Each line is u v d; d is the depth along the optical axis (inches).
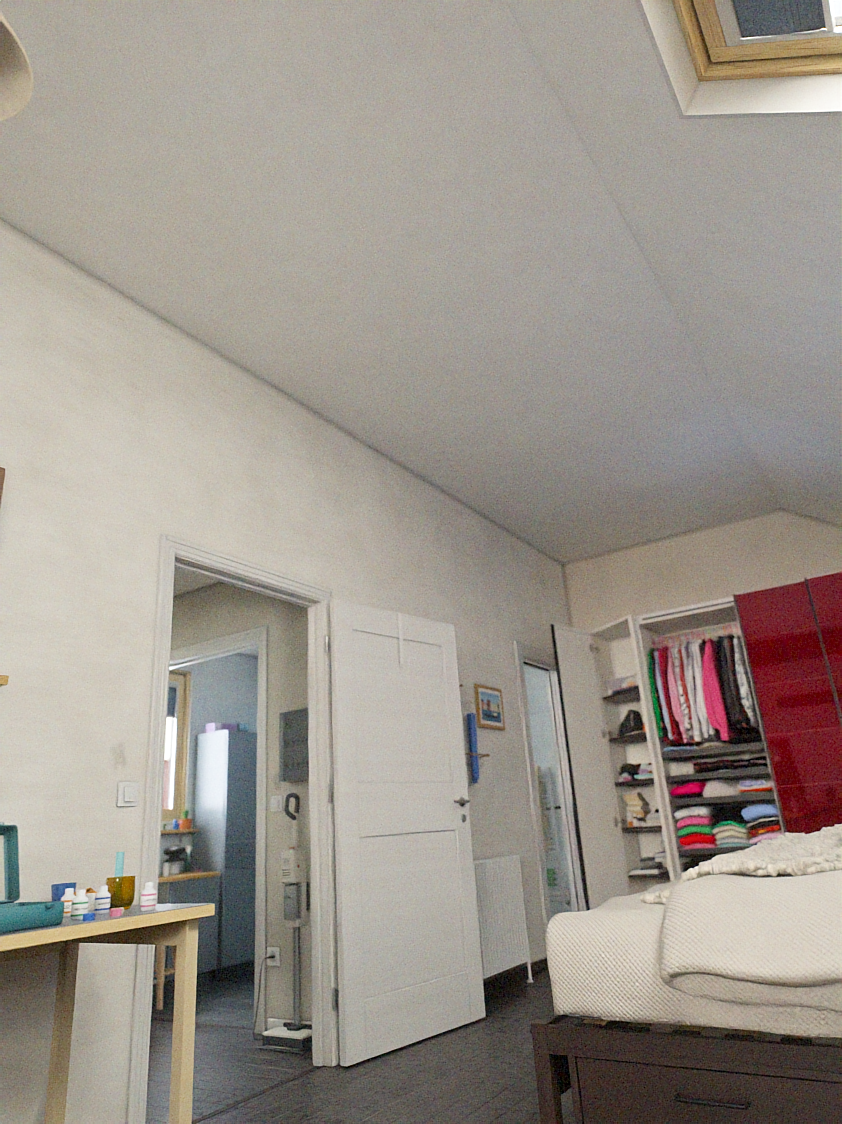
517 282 130.27
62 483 108.17
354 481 172.33
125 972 98.61
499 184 110.04
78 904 73.42
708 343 147.27
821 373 138.72
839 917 72.73
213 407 138.62
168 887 203.07
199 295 128.06
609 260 126.62
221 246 117.88
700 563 247.27
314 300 131.18
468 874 156.09
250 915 222.47
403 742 153.49
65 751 98.94
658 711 219.21
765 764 202.50
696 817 208.46
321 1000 128.59
